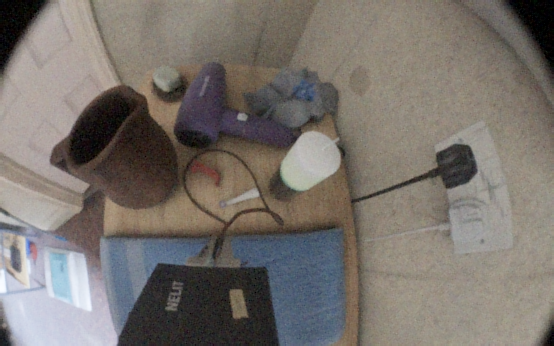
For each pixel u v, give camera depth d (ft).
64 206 1.850
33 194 0.890
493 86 0.200
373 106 0.982
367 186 1.133
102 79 0.942
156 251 0.717
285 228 1.004
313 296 0.885
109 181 0.389
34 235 1.335
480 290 0.312
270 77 1.263
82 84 1.094
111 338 1.919
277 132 0.986
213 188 0.945
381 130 0.953
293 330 0.807
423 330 0.546
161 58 1.300
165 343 0.169
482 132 0.293
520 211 0.182
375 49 0.806
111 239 0.645
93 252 2.379
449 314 0.432
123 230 0.739
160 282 0.289
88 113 0.329
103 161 0.313
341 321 0.858
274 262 0.872
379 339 0.843
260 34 1.639
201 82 0.790
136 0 0.439
